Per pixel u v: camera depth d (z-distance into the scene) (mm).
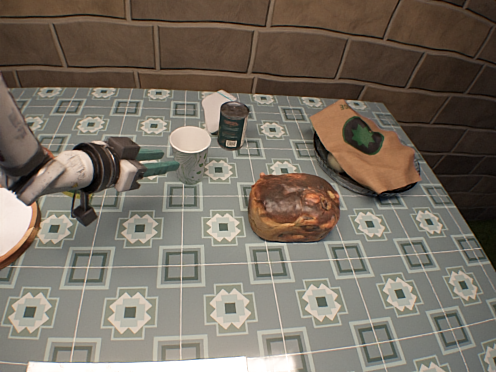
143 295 467
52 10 706
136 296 464
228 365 398
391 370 428
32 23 722
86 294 455
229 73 910
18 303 427
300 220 508
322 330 462
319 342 449
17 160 253
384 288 524
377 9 789
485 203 1703
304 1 763
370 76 961
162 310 455
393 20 816
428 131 1181
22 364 372
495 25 826
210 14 769
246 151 729
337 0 765
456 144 1258
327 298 500
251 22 796
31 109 743
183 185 631
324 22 811
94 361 392
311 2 766
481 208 1745
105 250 510
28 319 414
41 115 731
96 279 473
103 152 372
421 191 710
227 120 656
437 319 491
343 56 898
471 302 519
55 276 466
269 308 477
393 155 674
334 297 503
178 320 448
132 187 423
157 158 534
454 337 470
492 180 1515
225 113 658
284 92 982
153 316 447
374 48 883
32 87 866
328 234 591
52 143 668
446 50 898
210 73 904
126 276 484
